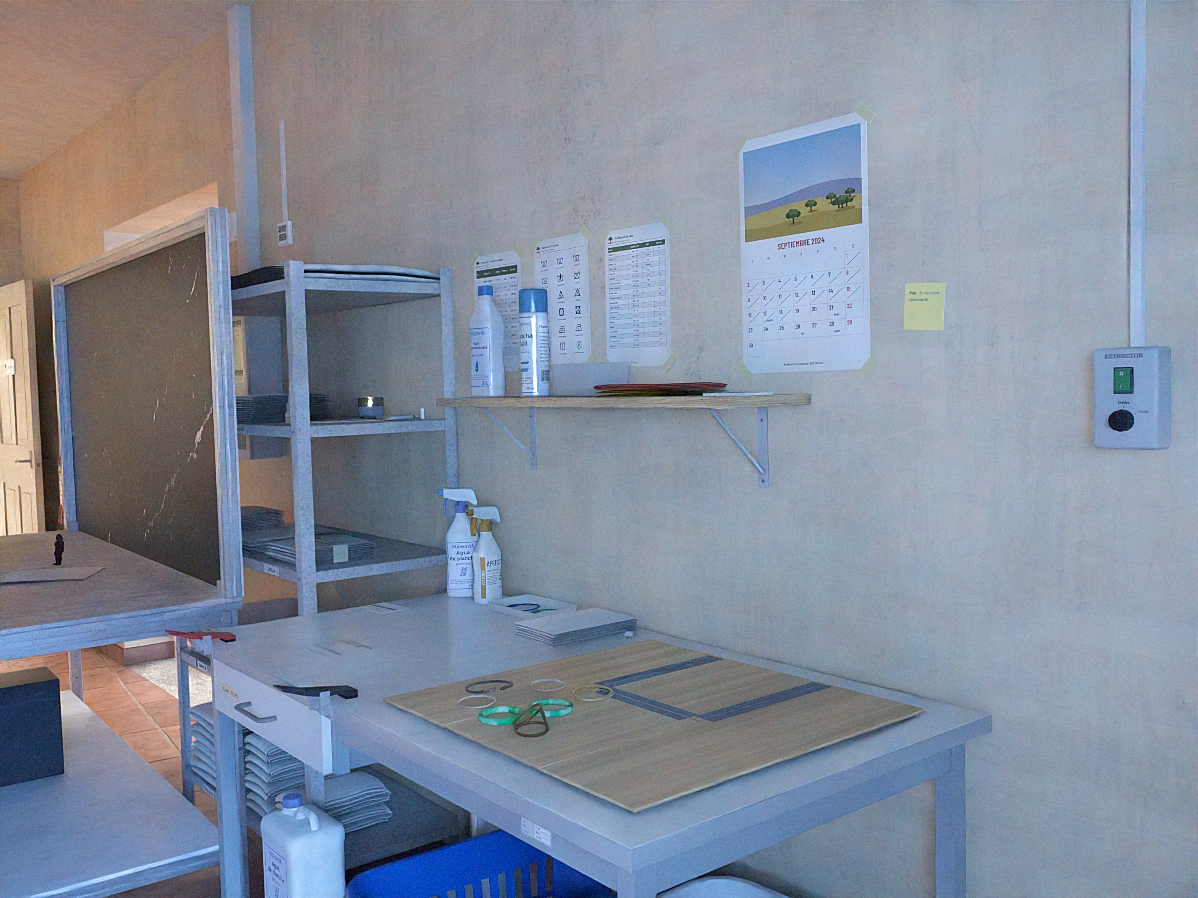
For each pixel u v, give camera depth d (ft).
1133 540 5.103
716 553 7.260
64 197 19.853
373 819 9.801
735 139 6.925
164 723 15.180
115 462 12.365
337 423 9.254
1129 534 5.116
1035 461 5.462
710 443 7.248
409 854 10.738
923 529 5.995
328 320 11.634
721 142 7.021
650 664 6.590
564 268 8.372
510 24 8.758
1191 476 4.886
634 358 7.793
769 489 6.861
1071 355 5.288
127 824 9.718
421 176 9.969
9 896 8.378
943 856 5.662
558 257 8.424
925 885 6.111
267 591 13.366
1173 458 4.942
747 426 6.979
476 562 8.717
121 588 9.785
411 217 10.151
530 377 8.034
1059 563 5.393
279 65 12.254
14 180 22.619
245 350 12.375
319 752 6.414
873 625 6.293
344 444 11.497
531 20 8.536
